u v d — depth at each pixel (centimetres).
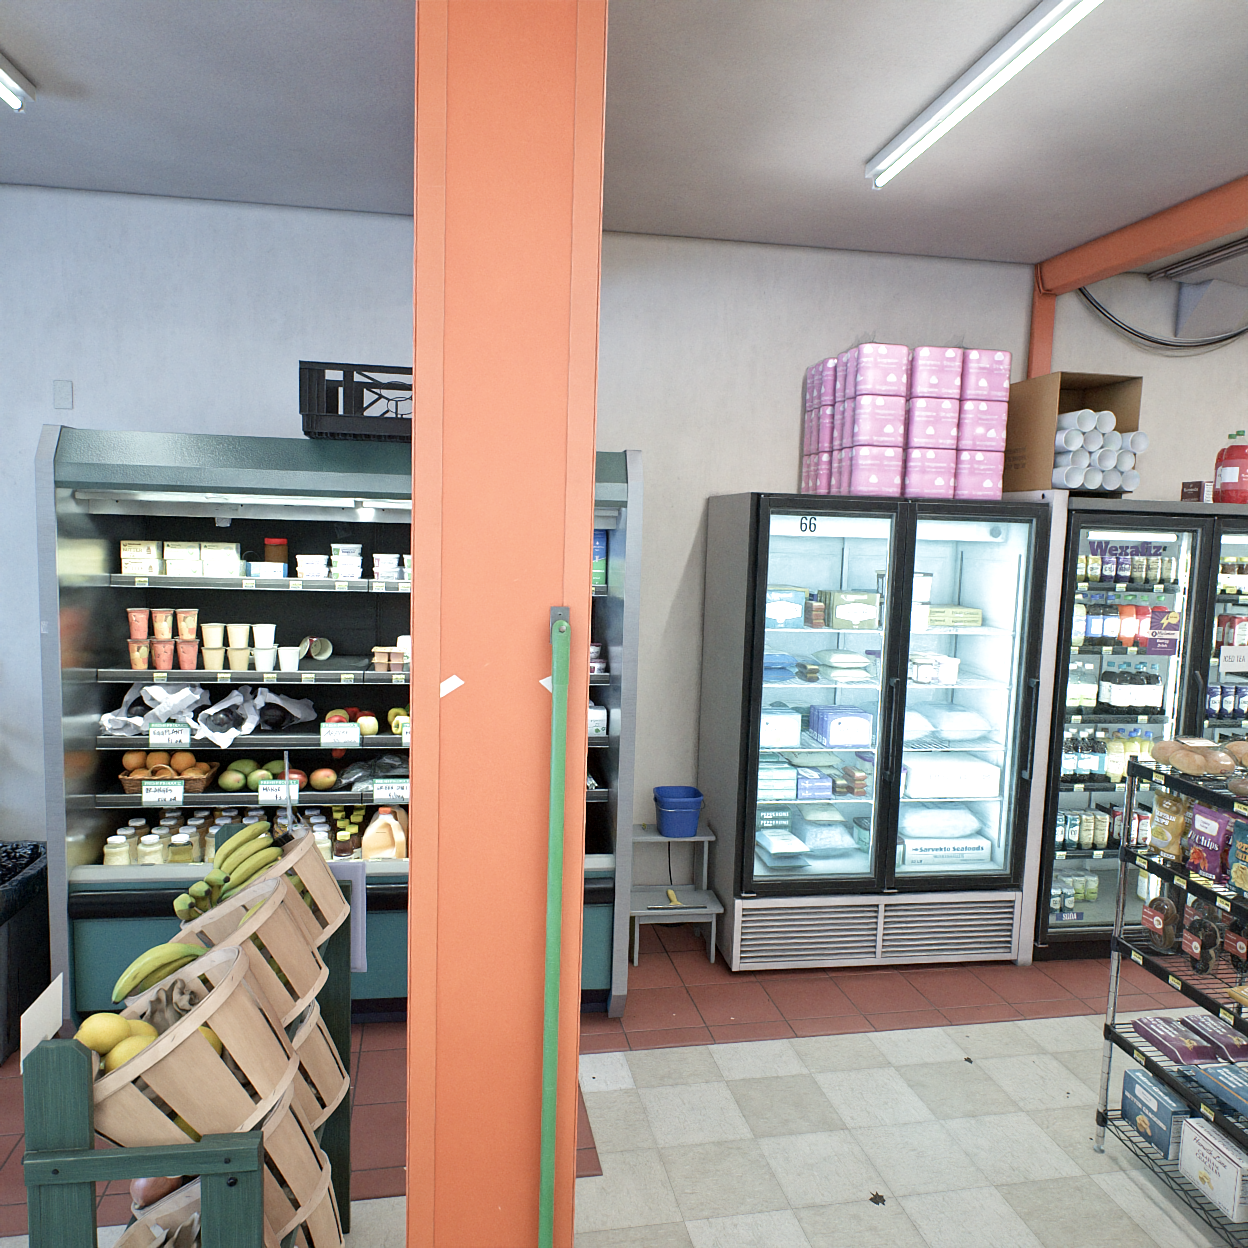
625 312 426.9
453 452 144.6
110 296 394.9
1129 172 336.8
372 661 350.5
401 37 258.6
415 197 139.6
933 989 385.6
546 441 146.4
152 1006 163.8
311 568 355.9
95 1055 143.7
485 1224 158.7
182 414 403.9
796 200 375.4
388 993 335.7
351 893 238.5
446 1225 157.7
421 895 150.8
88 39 265.0
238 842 223.5
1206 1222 244.5
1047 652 395.1
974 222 394.9
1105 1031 283.7
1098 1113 286.4
